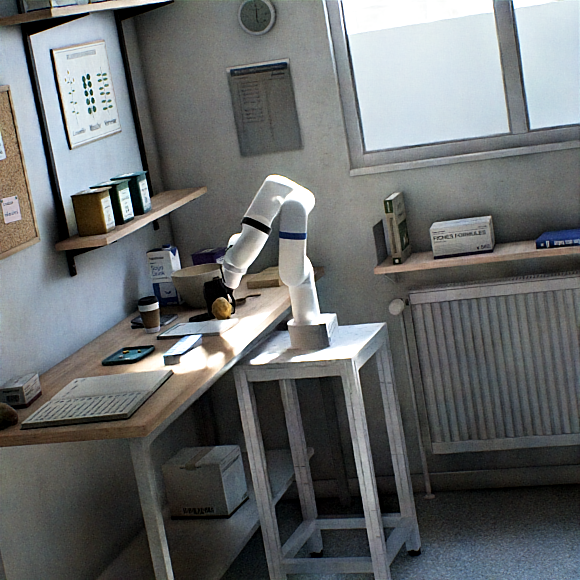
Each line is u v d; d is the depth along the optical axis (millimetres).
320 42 4979
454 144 4971
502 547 4642
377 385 5214
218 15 5055
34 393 3905
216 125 5151
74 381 3980
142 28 5142
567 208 4881
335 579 4611
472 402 5036
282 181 4338
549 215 4903
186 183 5233
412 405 5195
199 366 3978
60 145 4479
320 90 5018
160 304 4879
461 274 5034
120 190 4510
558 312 4881
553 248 4734
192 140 5188
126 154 4960
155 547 3600
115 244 4798
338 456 5205
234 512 4713
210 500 4681
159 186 5216
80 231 4387
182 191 5102
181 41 5114
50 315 4299
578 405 4940
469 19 4881
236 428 5406
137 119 5048
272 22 4985
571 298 4855
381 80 5010
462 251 4852
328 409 5173
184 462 4705
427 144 5011
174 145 5212
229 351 4113
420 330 5025
